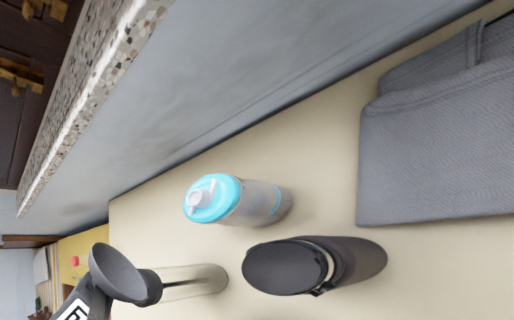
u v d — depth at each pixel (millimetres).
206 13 185
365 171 235
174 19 189
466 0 185
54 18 241
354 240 209
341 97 253
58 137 339
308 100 278
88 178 551
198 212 268
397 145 214
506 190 166
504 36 169
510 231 176
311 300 289
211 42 211
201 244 433
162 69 239
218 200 244
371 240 241
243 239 361
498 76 169
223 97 287
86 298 91
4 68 313
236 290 377
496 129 171
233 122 343
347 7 186
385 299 235
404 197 211
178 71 243
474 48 176
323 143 269
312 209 282
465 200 181
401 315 226
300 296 299
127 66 206
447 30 194
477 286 190
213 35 204
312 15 191
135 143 392
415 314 219
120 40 181
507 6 172
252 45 216
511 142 166
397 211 215
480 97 175
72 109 280
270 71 249
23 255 2559
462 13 195
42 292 2219
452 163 188
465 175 182
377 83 230
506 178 167
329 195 267
